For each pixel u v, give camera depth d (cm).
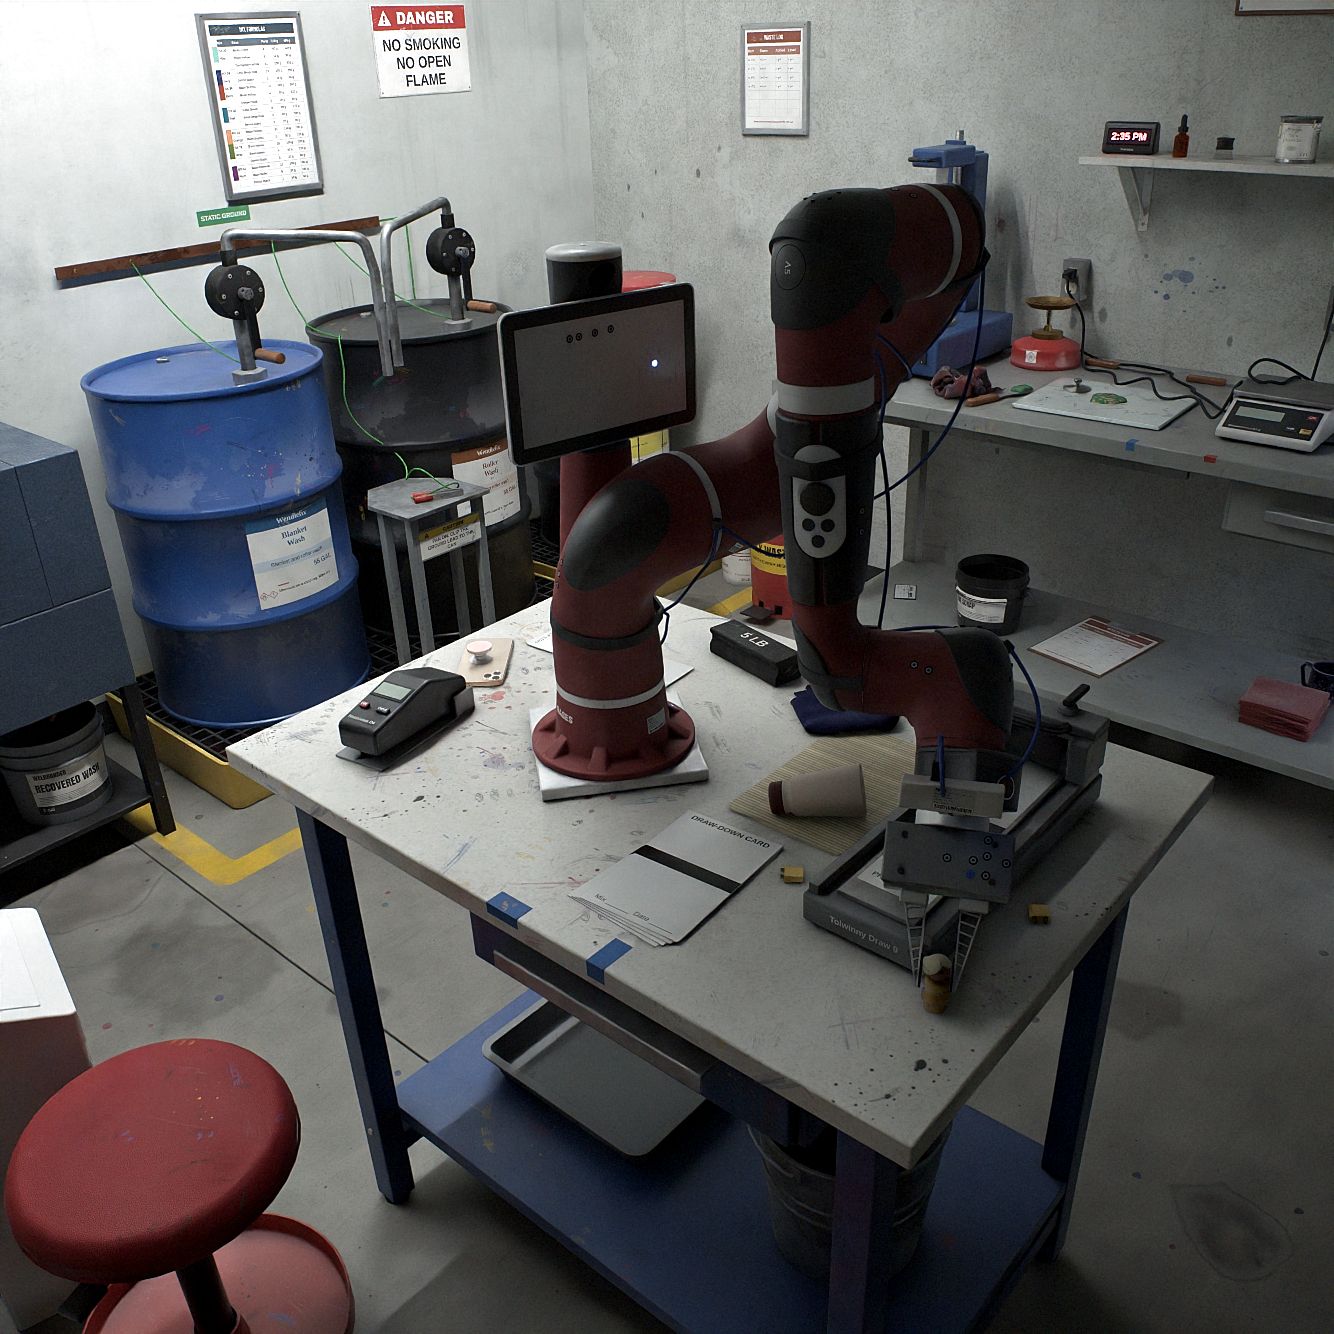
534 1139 186.5
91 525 262.1
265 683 310.2
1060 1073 169.1
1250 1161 201.1
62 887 280.3
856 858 127.7
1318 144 277.7
